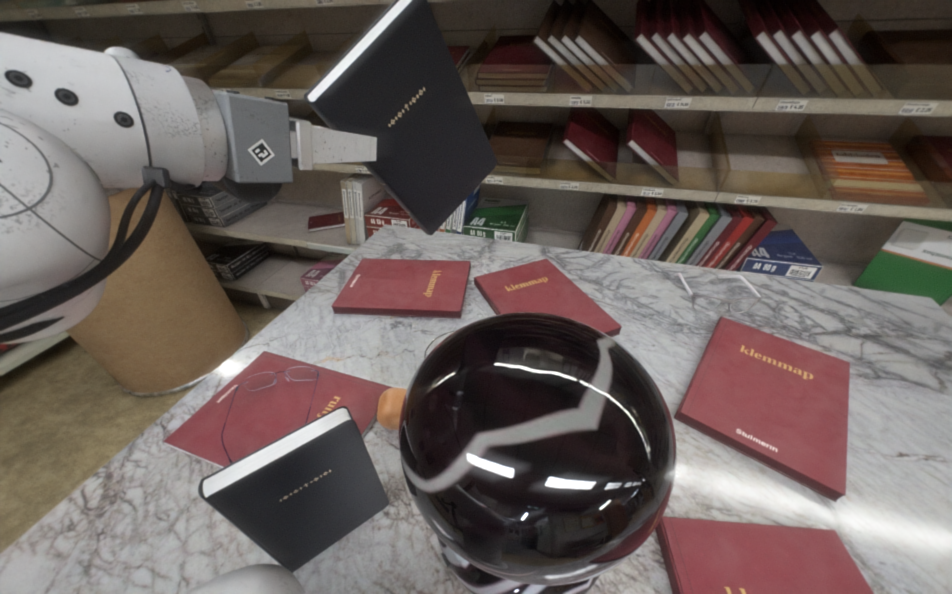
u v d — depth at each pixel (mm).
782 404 578
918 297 815
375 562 442
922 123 1104
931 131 1109
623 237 1242
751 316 779
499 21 1249
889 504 478
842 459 505
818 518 467
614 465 256
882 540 446
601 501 246
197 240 2472
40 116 175
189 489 517
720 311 794
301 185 1929
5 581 436
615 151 1214
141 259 1357
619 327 730
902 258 1172
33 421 1544
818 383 608
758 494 492
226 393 636
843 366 636
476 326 372
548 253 1008
